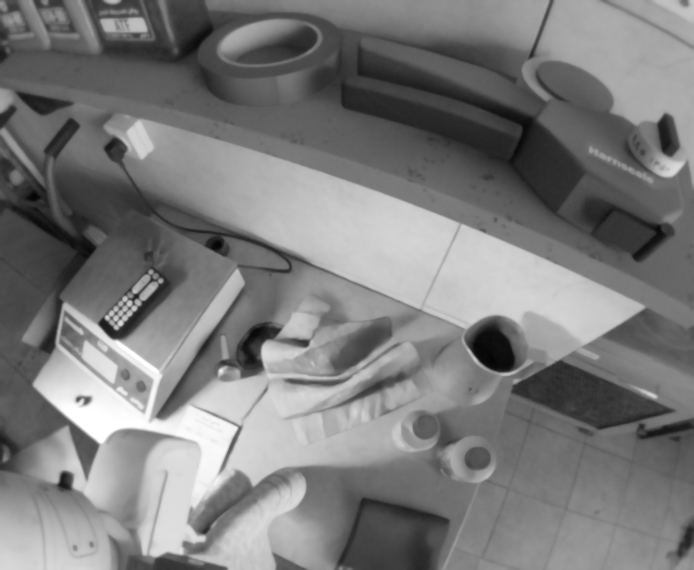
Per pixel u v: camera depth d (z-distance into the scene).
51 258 0.735
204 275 0.656
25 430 1.361
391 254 0.621
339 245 0.670
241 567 0.321
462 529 1.262
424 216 0.503
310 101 0.255
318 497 0.586
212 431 0.622
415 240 0.558
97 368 0.630
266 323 0.723
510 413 1.461
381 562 0.533
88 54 0.302
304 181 0.552
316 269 0.776
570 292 0.489
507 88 0.215
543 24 0.233
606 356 0.838
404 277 0.665
